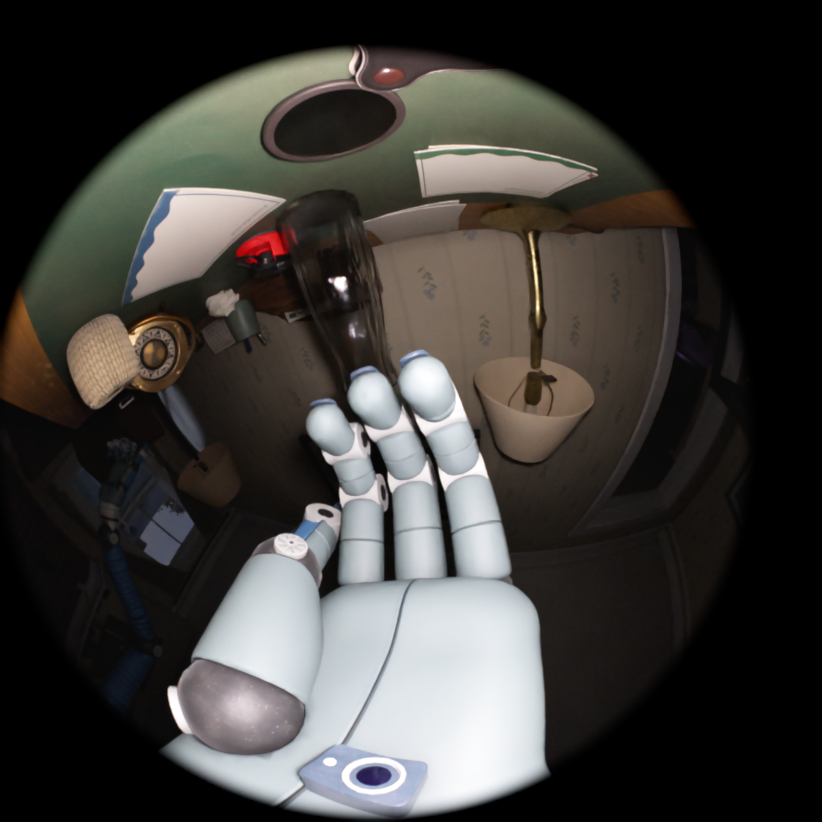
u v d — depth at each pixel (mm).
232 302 279
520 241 284
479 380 414
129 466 361
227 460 989
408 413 125
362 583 93
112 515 268
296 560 82
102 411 630
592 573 806
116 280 52
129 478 353
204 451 1110
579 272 261
